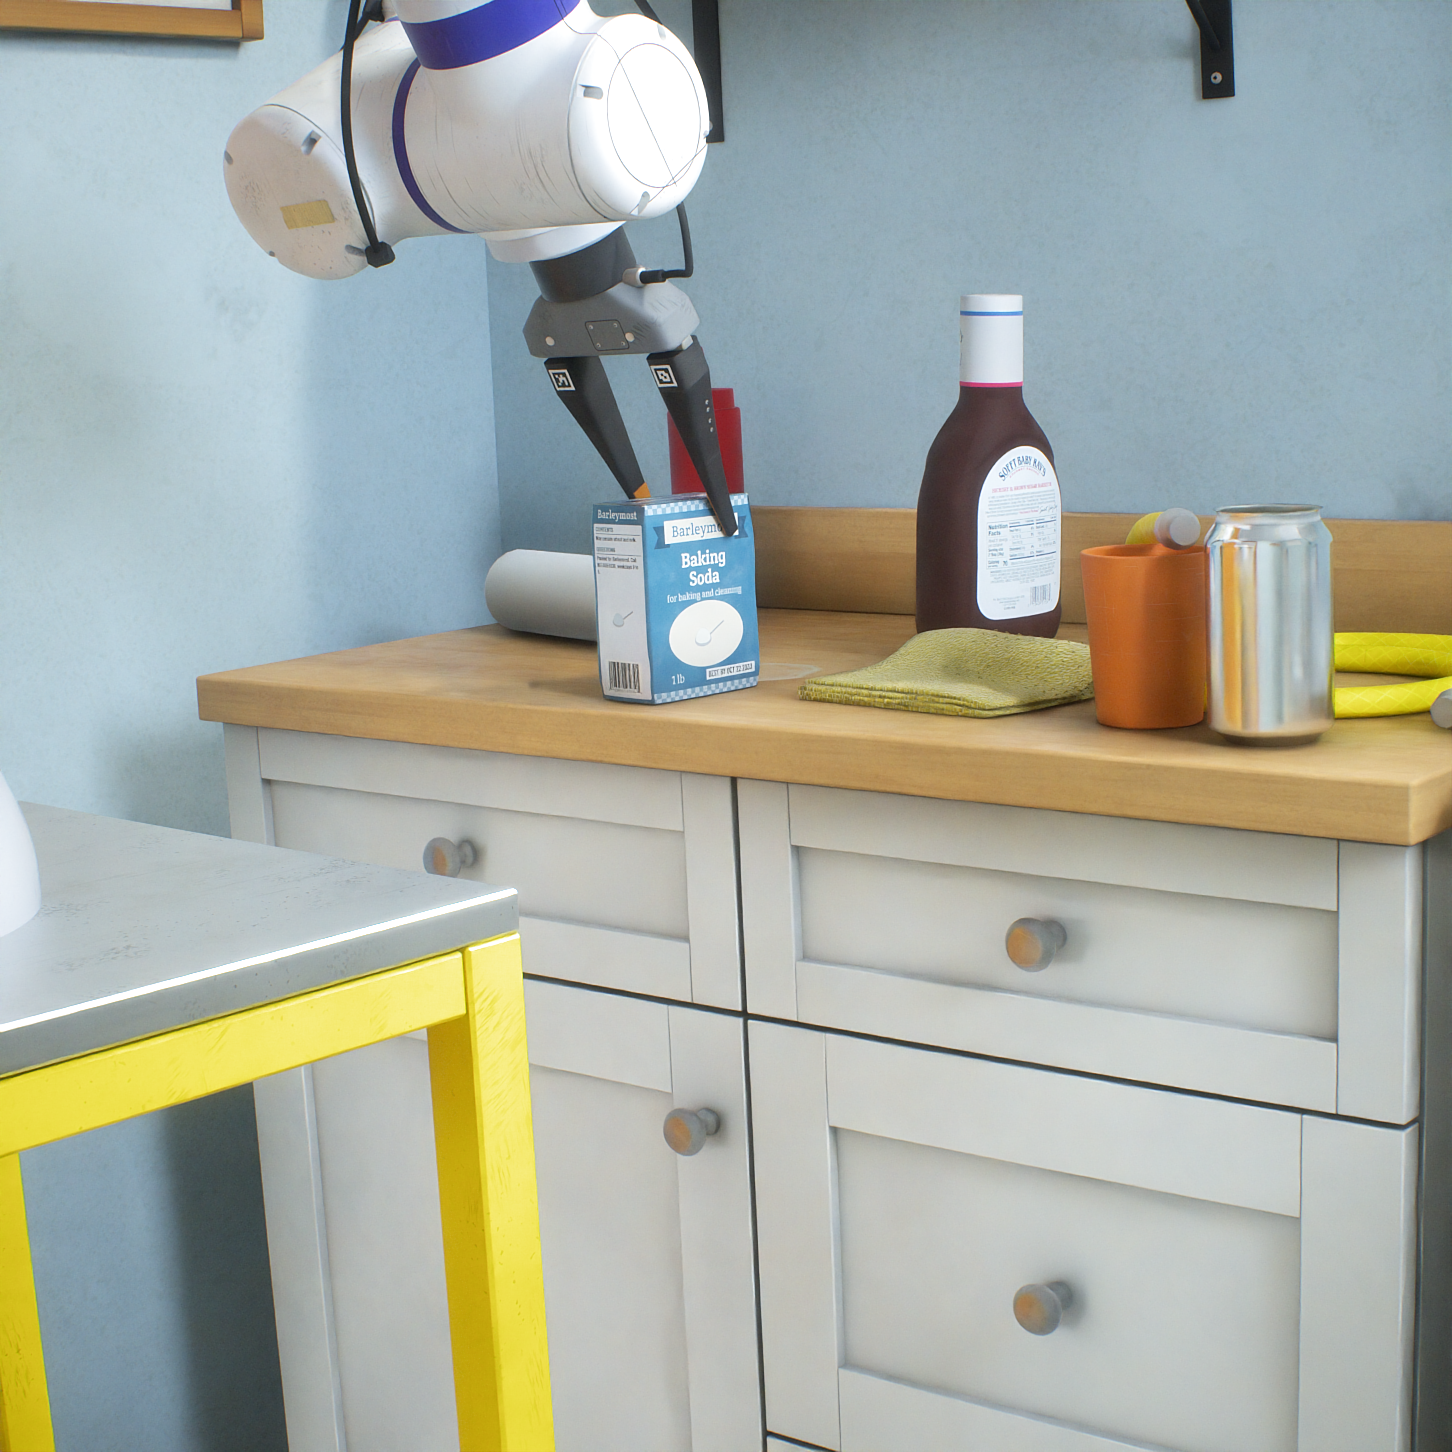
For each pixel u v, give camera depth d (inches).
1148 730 52.93
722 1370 60.60
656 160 47.09
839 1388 58.32
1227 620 50.00
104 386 72.59
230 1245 78.37
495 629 75.26
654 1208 61.63
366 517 81.02
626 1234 62.38
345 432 80.07
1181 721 53.00
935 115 72.35
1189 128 67.30
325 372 79.23
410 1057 66.45
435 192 48.51
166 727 75.24
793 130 75.61
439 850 62.78
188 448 75.18
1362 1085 48.56
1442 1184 49.66
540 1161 63.92
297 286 78.06
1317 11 64.39
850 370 75.66
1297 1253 50.38
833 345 75.91
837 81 74.32
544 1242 64.31
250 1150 78.82
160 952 31.63
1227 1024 50.55
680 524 59.20
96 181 71.79
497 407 85.08
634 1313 62.65
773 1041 57.95
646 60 46.67
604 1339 63.48
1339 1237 49.36
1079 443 71.05
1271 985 49.88
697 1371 61.14
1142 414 69.63
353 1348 69.98
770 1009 57.86
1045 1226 54.27
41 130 70.15
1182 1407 52.69
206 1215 77.54
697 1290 60.70
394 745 64.51
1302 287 65.96
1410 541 63.83
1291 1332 50.73
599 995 61.25
